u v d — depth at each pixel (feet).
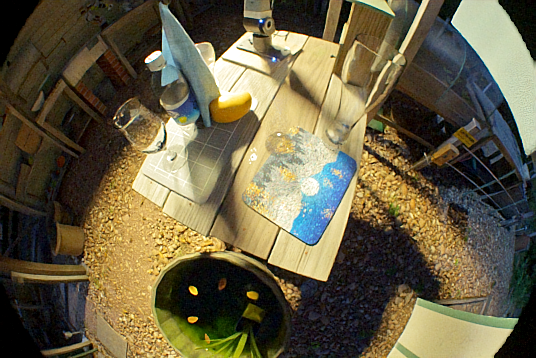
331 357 2.381
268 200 1.150
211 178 1.210
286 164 1.228
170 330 1.847
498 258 2.230
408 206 3.476
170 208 1.153
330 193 1.152
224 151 1.276
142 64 5.852
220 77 1.571
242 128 1.338
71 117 3.303
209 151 1.281
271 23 1.287
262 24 1.233
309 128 1.334
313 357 2.415
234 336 1.503
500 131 1.442
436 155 2.798
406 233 3.309
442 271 2.816
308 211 1.118
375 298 2.868
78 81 2.928
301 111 1.391
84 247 3.184
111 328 2.345
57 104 3.020
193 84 0.983
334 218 1.106
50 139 2.685
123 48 5.081
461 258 2.812
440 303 2.179
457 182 3.589
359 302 2.818
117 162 4.140
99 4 1.913
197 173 1.226
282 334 1.885
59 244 2.131
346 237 3.343
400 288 2.837
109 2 2.571
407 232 3.275
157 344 2.464
